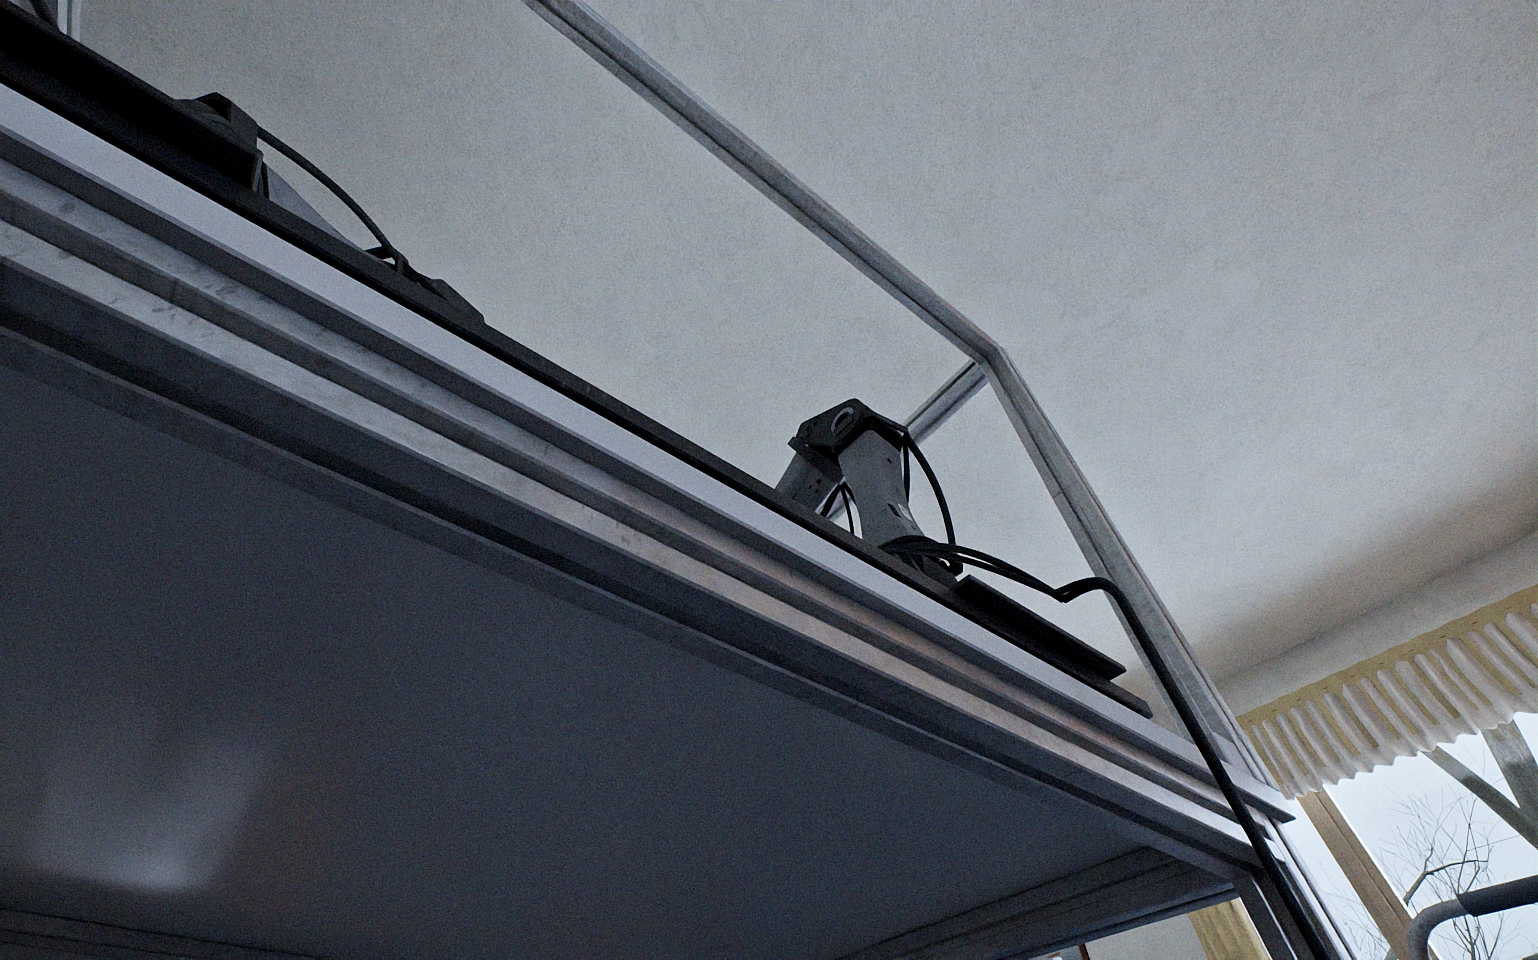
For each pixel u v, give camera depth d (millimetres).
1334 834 2848
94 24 1551
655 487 324
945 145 1730
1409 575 2855
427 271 1946
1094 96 1658
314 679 432
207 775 519
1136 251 1917
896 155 1745
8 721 464
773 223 1860
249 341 252
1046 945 683
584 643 408
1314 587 2905
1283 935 517
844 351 2127
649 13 1542
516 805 556
